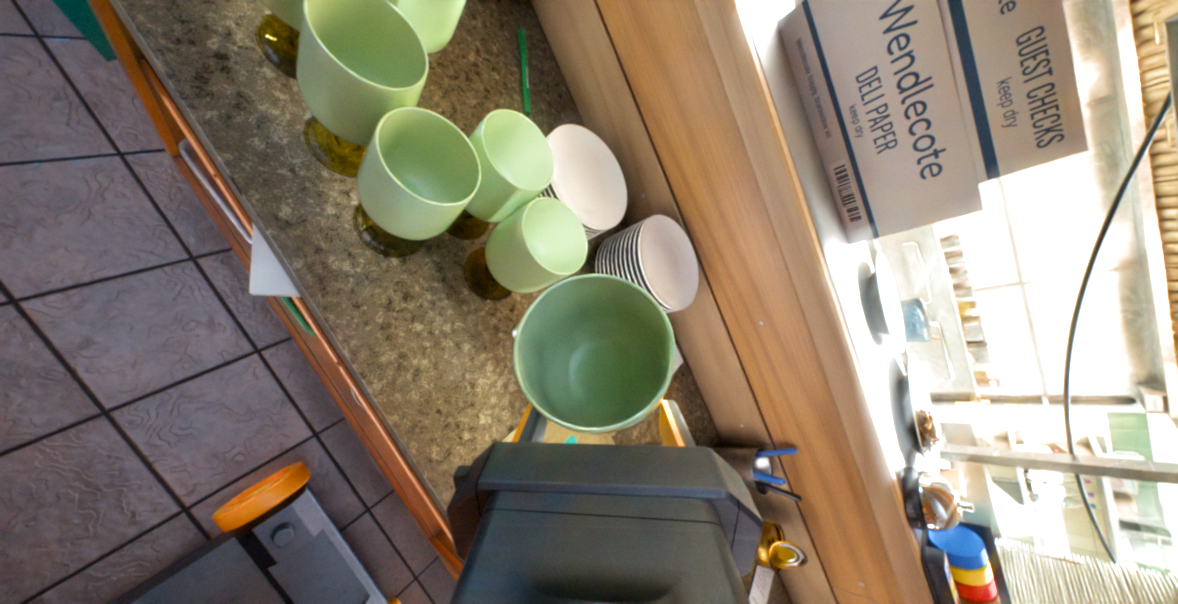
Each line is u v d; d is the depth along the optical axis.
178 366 0.919
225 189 0.673
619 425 0.149
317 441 1.077
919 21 0.371
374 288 0.348
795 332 0.519
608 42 0.503
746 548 0.127
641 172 0.559
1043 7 0.326
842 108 0.441
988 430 2.807
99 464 0.817
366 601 0.935
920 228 2.475
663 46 0.463
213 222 1.004
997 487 2.941
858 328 0.465
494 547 0.105
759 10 0.399
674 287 0.524
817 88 0.447
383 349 0.344
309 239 0.320
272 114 0.316
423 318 0.373
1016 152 0.370
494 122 0.324
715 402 0.674
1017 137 0.366
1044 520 2.834
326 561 0.902
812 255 0.403
